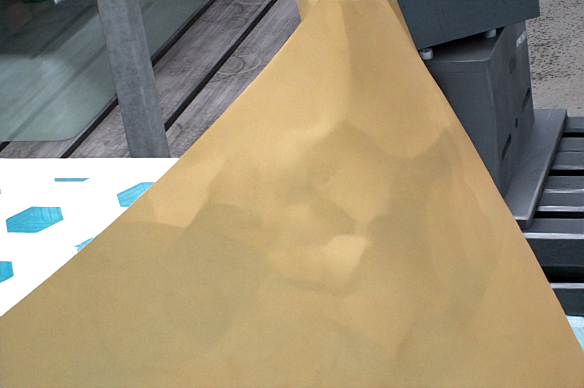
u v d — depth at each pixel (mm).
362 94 429
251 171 415
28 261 779
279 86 416
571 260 638
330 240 428
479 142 646
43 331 411
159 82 2240
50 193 850
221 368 433
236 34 2373
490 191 465
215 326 426
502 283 459
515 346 465
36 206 837
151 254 411
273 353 436
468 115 641
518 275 466
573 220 644
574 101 2583
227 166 412
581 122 729
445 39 638
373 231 433
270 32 2357
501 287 459
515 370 467
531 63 2761
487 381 464
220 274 420
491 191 466
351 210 429
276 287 427
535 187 663
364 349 445
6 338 409
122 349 421
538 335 469
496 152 646
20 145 2109
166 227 410
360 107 429
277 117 416
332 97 424
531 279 471
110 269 409
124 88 1661
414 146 440
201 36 2390
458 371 459
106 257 407
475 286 453
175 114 2132
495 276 458
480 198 459
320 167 423
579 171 689
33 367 416
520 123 691
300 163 420
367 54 432
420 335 449
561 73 2699
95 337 417
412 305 444
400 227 437
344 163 426
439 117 452
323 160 423
